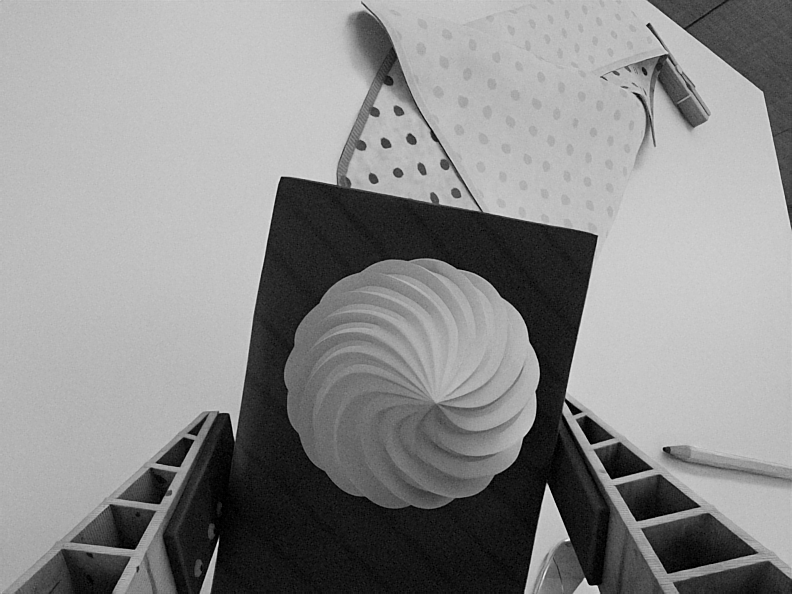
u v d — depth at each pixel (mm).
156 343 162
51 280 151
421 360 68
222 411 167
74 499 142
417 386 66
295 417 84
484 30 268
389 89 235
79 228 158
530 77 263
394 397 69
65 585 78
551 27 298
